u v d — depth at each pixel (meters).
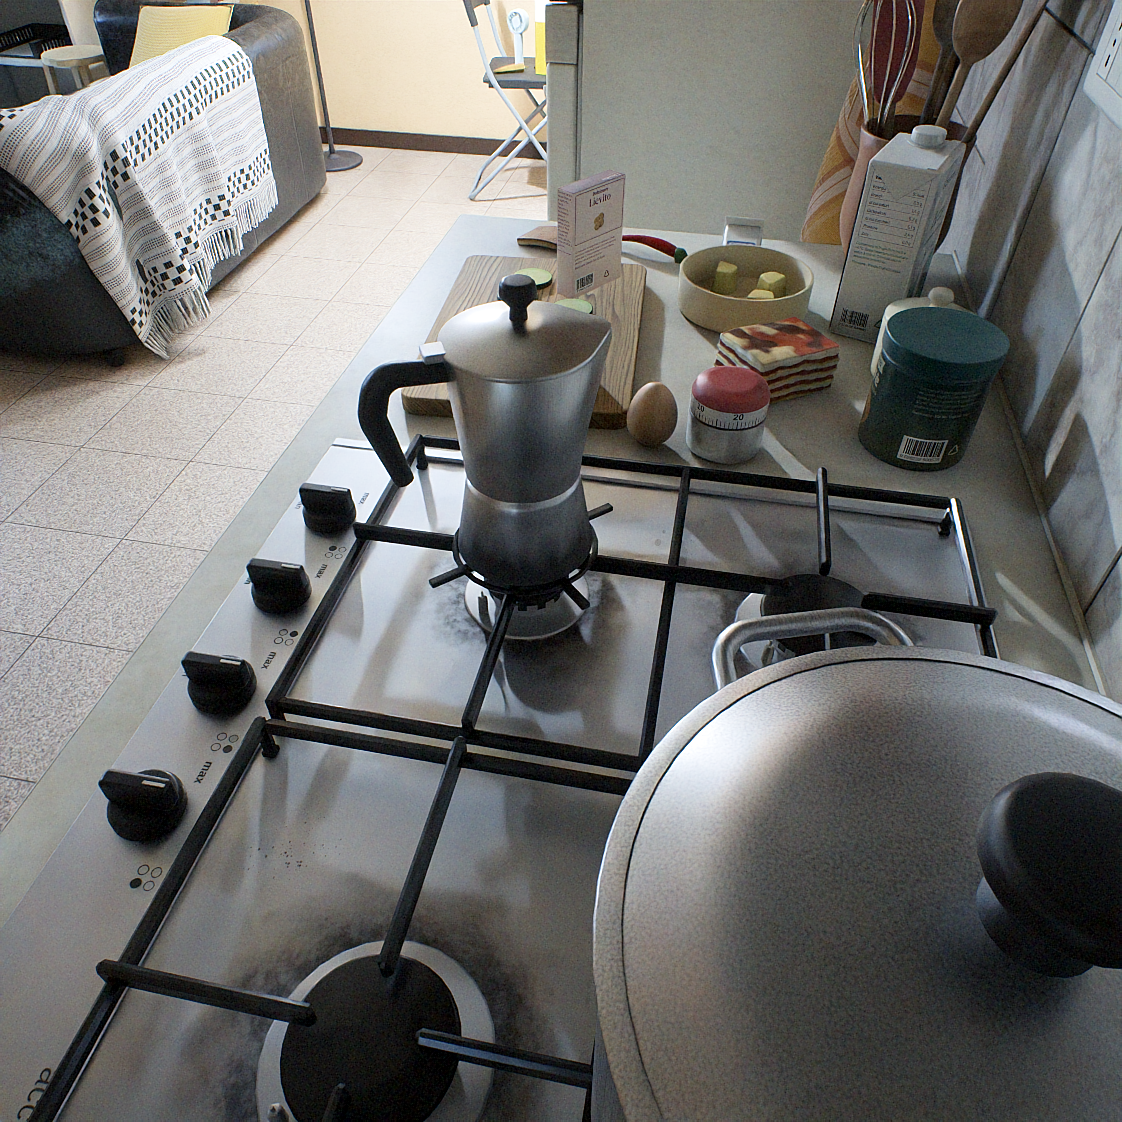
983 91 0.977
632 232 1.040
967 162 1.002
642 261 0.979
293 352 2.617
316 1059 0.348
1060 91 0.736
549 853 0.439
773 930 0.198
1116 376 0.565
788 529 0.628
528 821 0.452
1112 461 0.554
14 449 2.235
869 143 0.849
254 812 0.455
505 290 0.422
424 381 0.438
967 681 0.261
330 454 0.685
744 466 0.691
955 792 0.222
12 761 1.535
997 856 0.174
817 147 1.445
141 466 2.185
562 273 0.857
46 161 2.135
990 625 0.553
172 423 2.329
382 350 0.825
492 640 0.487
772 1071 0.179
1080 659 0.543
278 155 3.097
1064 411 0.638
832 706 0.250
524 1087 0.360
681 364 0.809
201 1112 0.353
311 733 0.456
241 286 2.947
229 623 0.549
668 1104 0.182
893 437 0.677
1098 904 0.164
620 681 0.522
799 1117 0.173
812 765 0.232
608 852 0.226
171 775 0.451
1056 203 0.711
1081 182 0.666
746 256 0.922
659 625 0.516
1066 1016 0.180
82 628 1.773
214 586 0.585
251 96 2.843
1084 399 0.607
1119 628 0.517
